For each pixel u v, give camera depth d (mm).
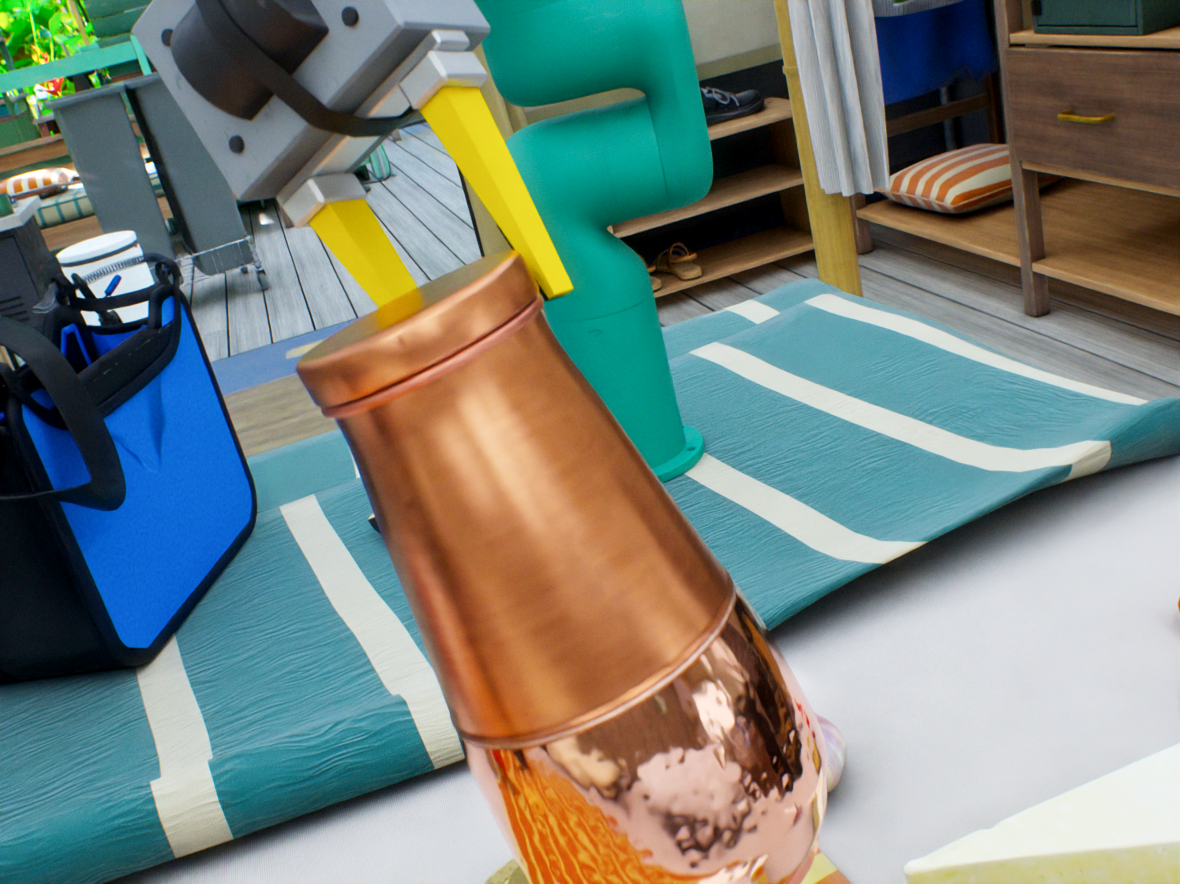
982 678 737
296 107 427
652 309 1061
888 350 1240
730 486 1042
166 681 956
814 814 427
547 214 998
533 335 395
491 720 403
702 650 401
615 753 391
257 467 1358
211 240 4814
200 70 425
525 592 386
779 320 1397
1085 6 2294
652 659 393
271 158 443
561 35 932
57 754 893
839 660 787
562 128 996
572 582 386
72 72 6366
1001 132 3517
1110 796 583
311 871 716
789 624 838
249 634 997
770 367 1275
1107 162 2345
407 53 423
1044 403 1048
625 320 1038
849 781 682
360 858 717
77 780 854
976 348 1206
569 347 1055
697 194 1013
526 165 992
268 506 1247
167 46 453
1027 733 684
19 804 844
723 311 1495
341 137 447
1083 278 2562
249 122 444
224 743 852
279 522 1196
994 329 2770
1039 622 775
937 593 831
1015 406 1057
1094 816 574
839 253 1580
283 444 1755
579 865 407
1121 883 562
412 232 5330
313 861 724
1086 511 883
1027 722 693
